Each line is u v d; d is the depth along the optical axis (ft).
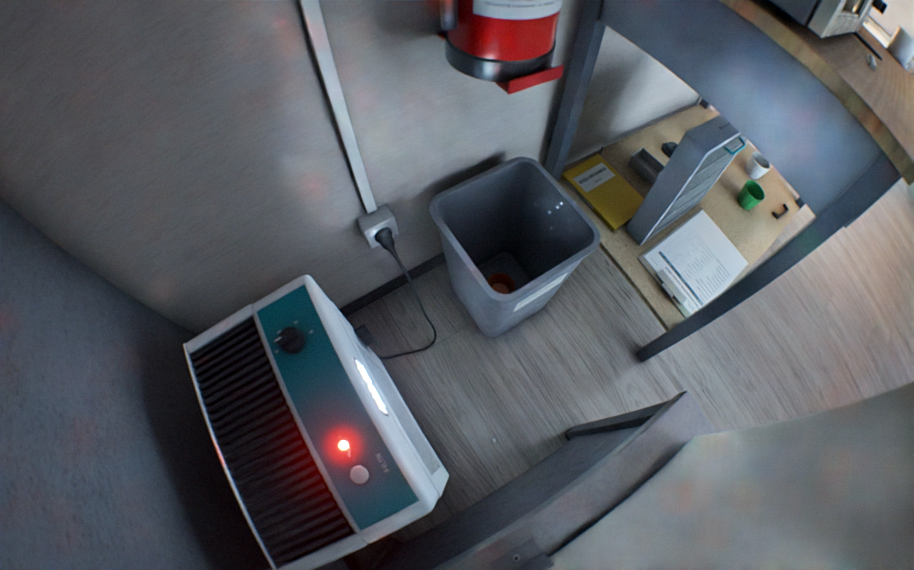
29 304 0.842
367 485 1.297
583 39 2.024
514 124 2.608
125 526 0.838
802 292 3.625
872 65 0.958
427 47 1.691
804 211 4.193
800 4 0.801
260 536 1.183
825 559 0.292
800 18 0.840
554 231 2.920
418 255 3.407
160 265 1.729
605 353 3.375
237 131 1.470
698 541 0.654
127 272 1.589
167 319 2.060
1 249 0.723
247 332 1.565
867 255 3.896
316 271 2.712
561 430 3.082
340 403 1.433
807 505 0.451
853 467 0.409
